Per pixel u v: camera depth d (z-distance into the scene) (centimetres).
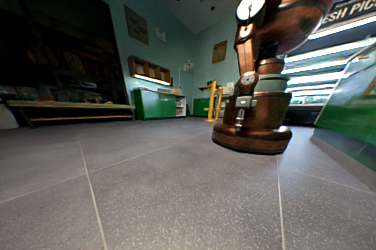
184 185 33.5
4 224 21.6
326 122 67.7
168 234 20.3
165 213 24.4
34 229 20.8
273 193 30.8
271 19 41.8
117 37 181.1
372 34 139.2
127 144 71.3
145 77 215.1
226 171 41.5
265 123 55.7
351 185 34.6
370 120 38.7
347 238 20.1
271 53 53.8
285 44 52.2
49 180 34.9
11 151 57.3
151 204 26.7
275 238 19.9
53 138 82.6
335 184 35.0
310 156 56.5
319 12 38.6
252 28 38.2
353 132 44.2
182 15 247.3
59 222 22.2
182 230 21.0
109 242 19.0
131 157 52.3
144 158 51.4
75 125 145.9
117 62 194.2
